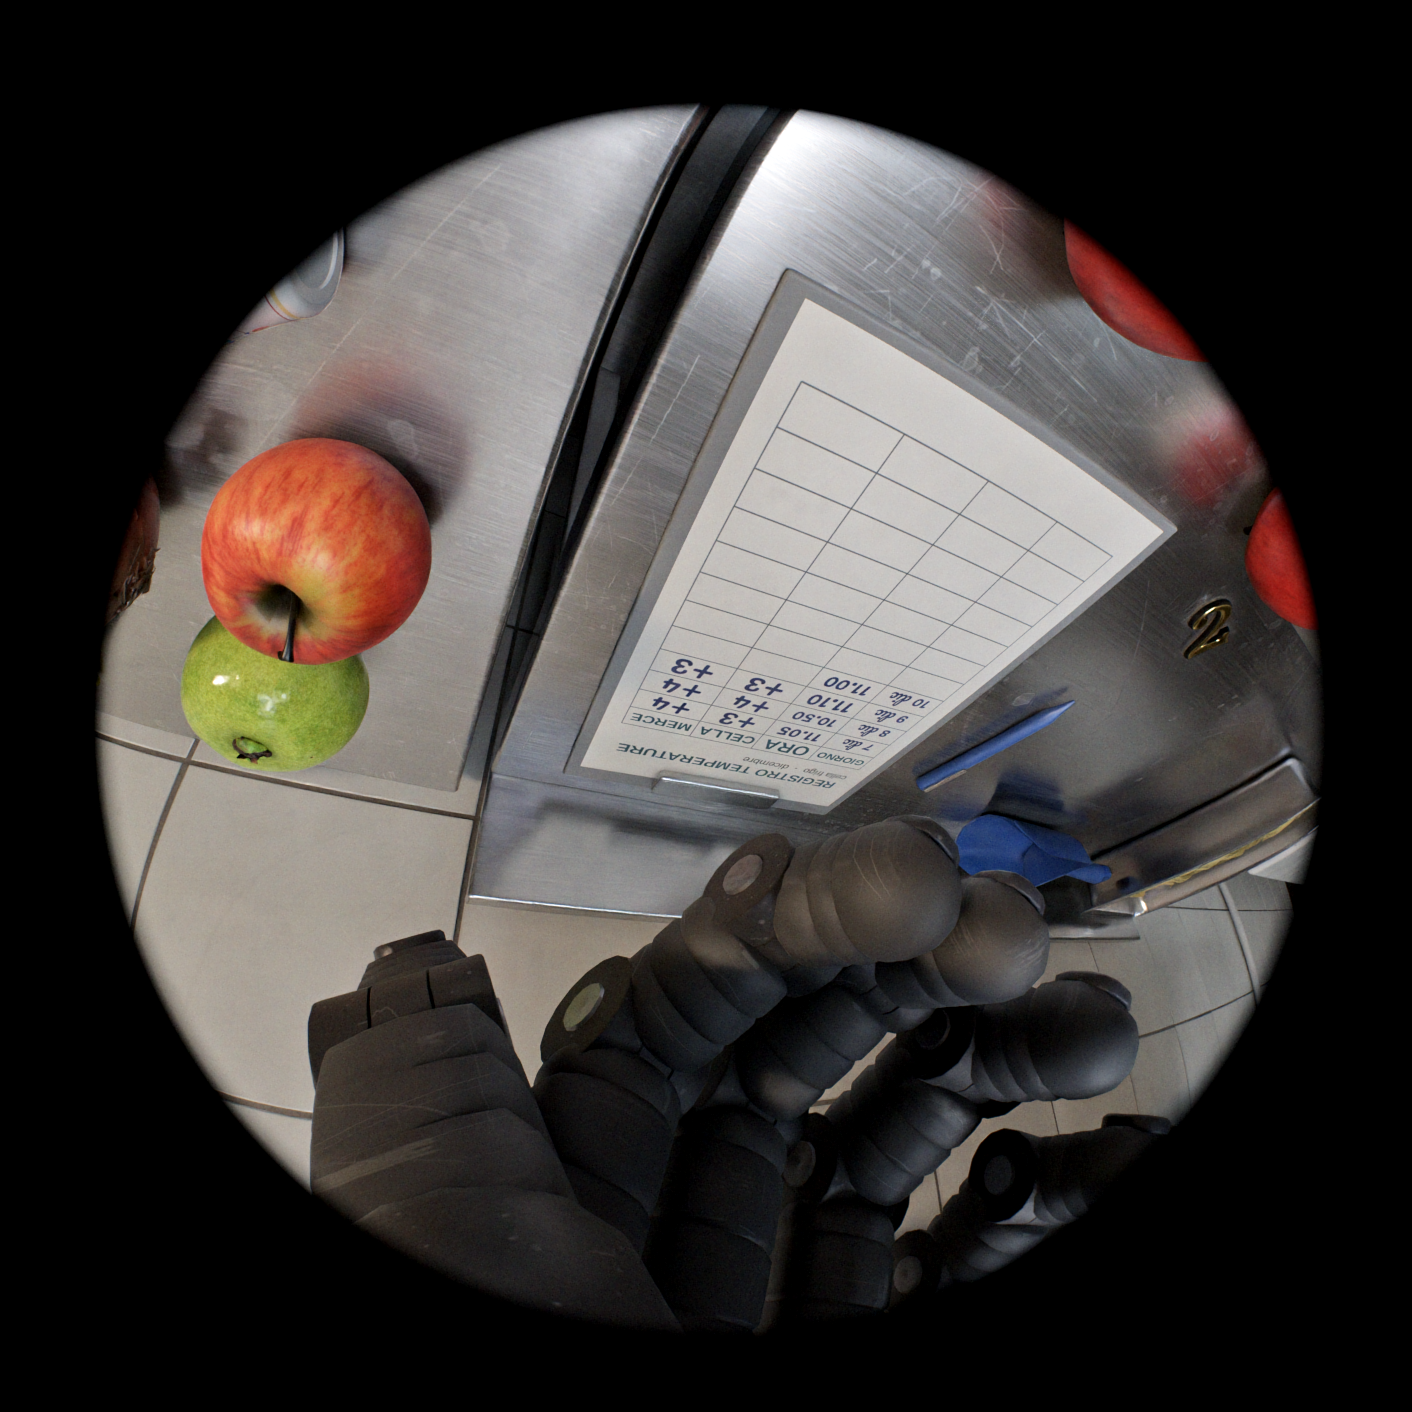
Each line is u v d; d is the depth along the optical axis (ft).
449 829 1.239
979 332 0.547
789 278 0.493
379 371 0.487
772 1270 0.193
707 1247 0.166
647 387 0.590
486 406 0.530
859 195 0.439
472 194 0.372
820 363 0.563
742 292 0.513
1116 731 1.278
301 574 0.445
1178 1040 2.232
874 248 0.480
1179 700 1.182
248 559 0.429
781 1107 0.216
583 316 0.470
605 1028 0.187
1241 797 1.616
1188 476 0.692
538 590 1.799
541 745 1.167
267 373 0.464
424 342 0.471
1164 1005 2.311
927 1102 0.209
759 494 0.695
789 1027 0.221
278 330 0.431
